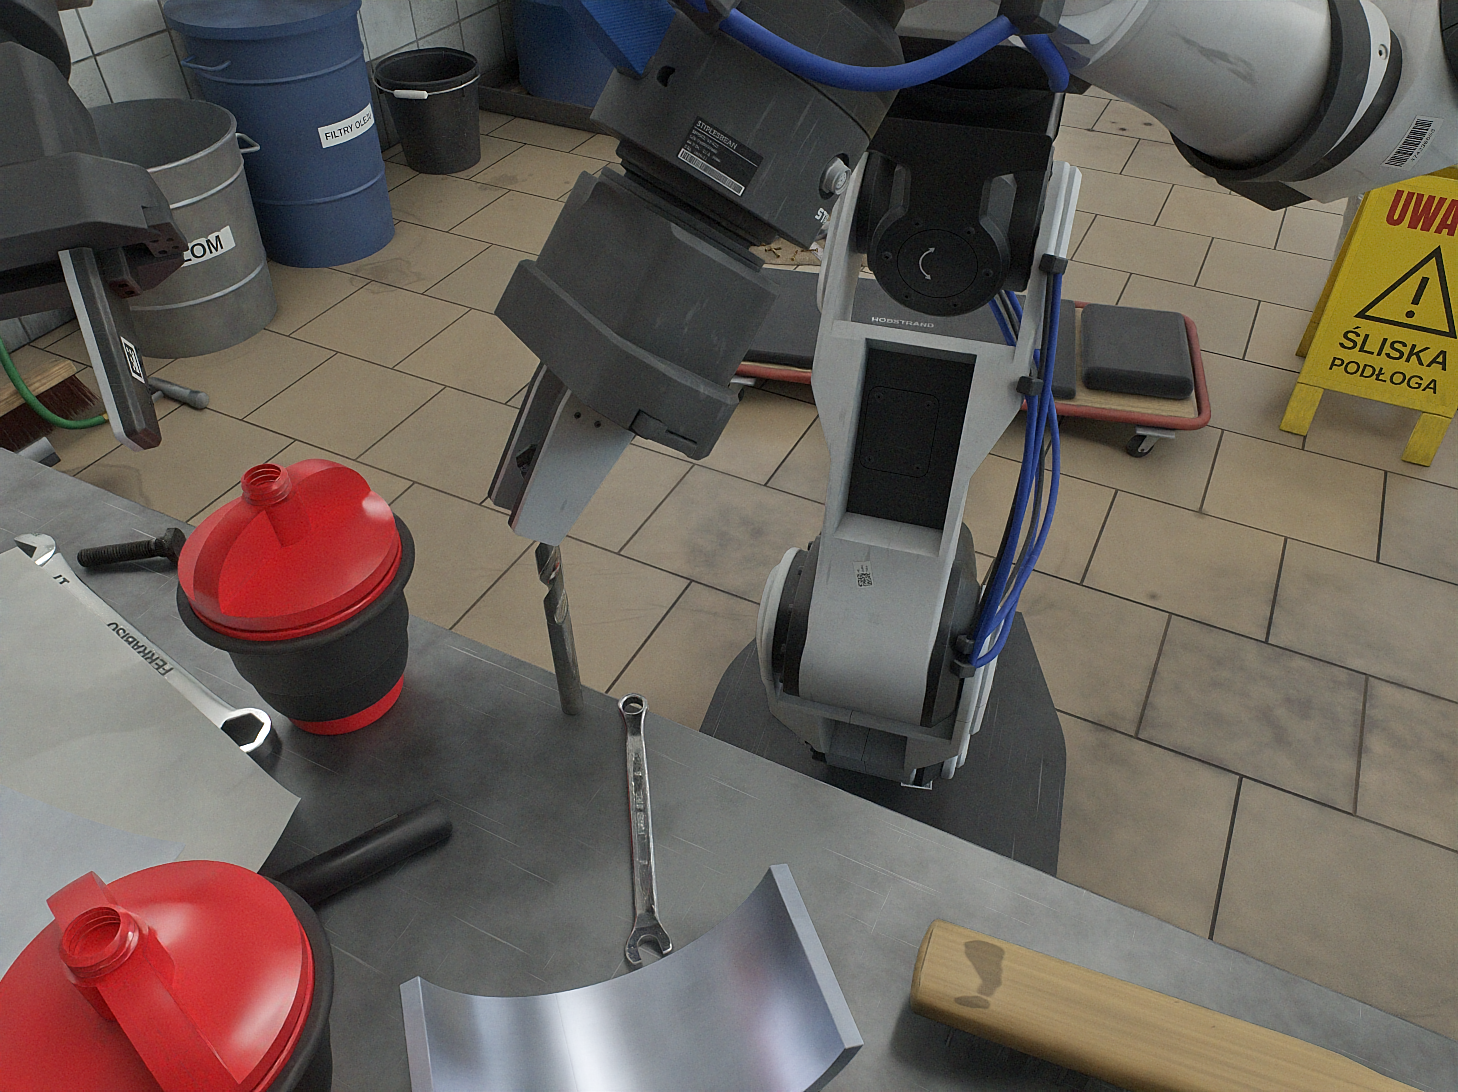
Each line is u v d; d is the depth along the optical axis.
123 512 0.598
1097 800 1.494
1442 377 1.967
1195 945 0.409
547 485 0.391
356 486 0.455
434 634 0.529
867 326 0.799
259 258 2.366
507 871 0.433
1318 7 0.386
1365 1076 0.338
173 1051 0.271
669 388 0.341
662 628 1.738
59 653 0.510
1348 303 1.985
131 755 0.472
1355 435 2.118
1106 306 2.223
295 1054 0.300
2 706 0.482
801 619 0.871
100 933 0.285
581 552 1.872
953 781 1.315
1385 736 1.575
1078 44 0.365
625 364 0.342
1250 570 1.835
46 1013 0.291
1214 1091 0.335
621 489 1.999
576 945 0.410
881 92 0.350
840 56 0.332
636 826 0.443
